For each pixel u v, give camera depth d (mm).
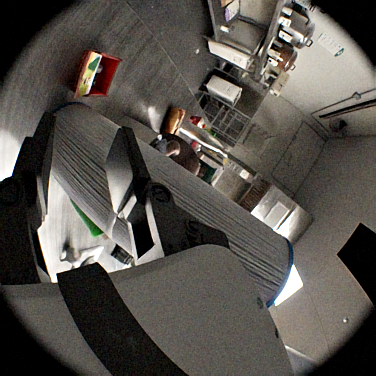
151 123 438
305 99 2250
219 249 54
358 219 1191
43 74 90
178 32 1087
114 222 129
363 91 833
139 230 70
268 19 1003
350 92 1086
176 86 413
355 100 1108
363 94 872
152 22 766
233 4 811
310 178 2931
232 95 2478
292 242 2338
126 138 71
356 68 662
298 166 3136
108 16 99
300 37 718
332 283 1101
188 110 633
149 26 786
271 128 3105
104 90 184
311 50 1049
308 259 1789
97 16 87
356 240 1082
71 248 338
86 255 459
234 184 3588
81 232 392
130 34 157
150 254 53
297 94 2313
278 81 1952
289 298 1608
